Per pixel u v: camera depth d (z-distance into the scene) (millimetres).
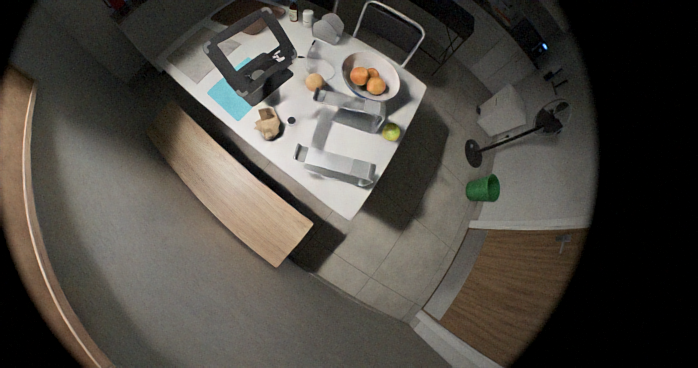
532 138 808
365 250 1213
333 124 672
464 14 985
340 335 501
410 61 1685
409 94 715
